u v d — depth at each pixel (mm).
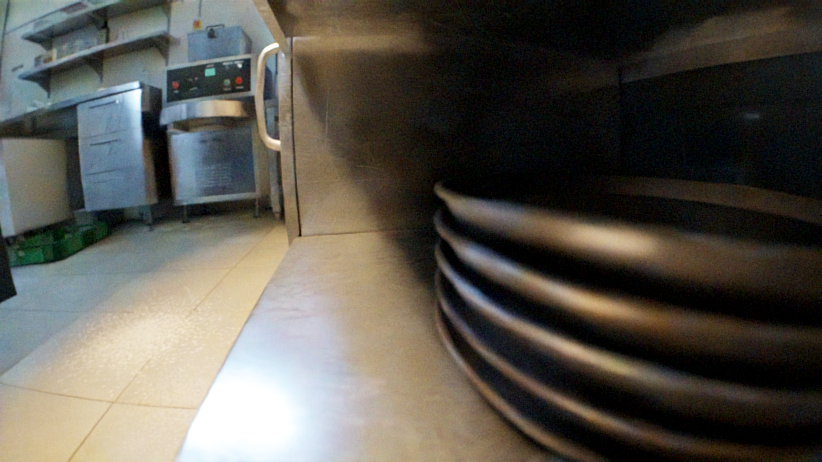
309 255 383
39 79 1566
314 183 472
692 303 65
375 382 156
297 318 225
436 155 496
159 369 432
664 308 62
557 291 90
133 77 1897
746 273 51
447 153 498
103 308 624
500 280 116
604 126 539
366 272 321
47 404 286
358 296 264
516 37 436
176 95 1606
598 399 106
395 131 477
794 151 240
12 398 265
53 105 1254
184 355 481
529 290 102
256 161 1822
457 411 133
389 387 152
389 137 477
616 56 463
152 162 1600
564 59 498
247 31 2018
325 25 384
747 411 52
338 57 437
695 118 392
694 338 61
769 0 167
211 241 1326
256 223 1720
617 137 549
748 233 131
